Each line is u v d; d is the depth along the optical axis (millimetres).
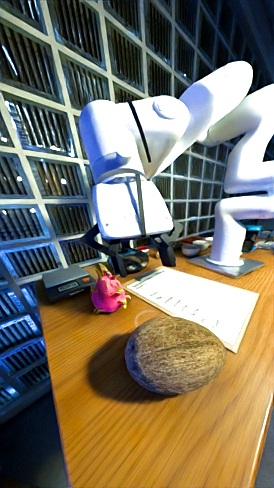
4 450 561
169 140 194
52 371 206
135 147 187
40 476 498
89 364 212
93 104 169
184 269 525
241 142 370
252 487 112
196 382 144
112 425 149
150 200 180
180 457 127
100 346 240
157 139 189
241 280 420
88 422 153
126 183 176
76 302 369
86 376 197
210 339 173
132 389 179
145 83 622
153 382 142
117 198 170
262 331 247
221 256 502
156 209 181
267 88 287
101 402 168
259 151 363
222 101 231
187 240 939
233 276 433
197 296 353
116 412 159
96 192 169
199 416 151
